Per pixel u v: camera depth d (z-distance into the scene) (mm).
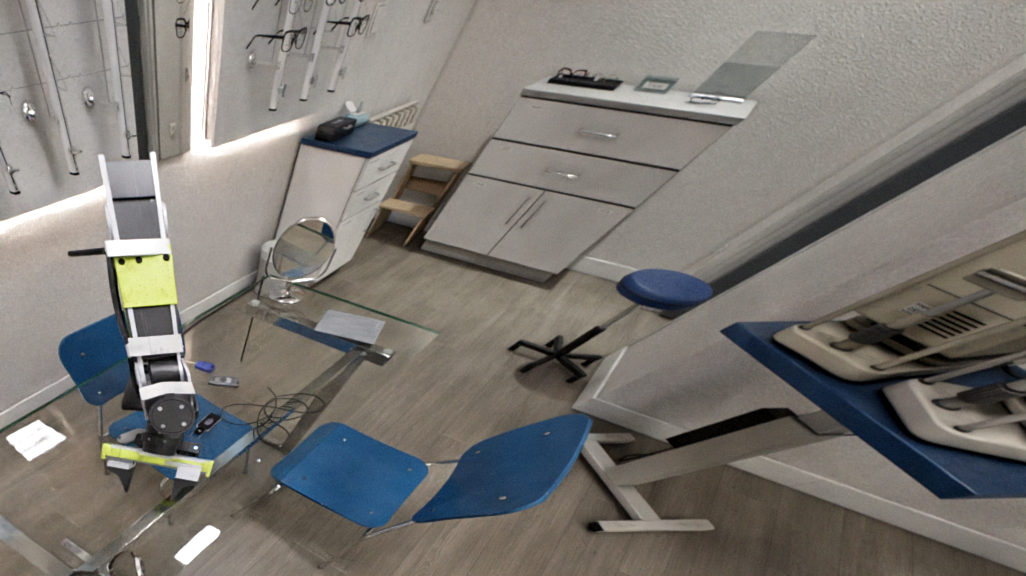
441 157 2234
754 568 1289
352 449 1047
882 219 1105
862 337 790
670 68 1622
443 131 2178
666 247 2052
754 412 1094
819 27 1390
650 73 1658
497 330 2015
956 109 1283
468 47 1883
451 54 1931
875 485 1323
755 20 1444
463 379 1806
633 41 1620
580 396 1727
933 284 750
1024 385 656
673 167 1630
